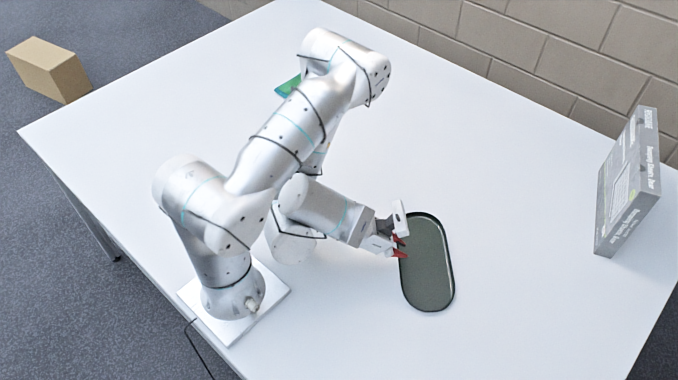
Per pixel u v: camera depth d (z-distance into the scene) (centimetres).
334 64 93.8
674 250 125.9
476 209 135.3
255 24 199.6
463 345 109.7
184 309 116.0
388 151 150.6
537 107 163.9
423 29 233.3
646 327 112.1
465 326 112.7
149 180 143.4
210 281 101.9
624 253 125.5
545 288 119.0
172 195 84.5
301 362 107.5
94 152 151.3
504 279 120.7
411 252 125.7
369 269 122.9
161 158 149.3
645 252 125.6
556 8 182.7
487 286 119.5
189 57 184.6
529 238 128.8
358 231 103.4
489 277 121.1
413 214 133.2
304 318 114.3
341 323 113.4
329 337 111.2
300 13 205.1
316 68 97.0
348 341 110.5
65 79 282.0
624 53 174.9
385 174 144.3
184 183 84.1
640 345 109.3
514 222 132.3
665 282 119.8
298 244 102.0
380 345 109.9
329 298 117.7
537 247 126.9
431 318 114.1
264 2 311.0
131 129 158.1
